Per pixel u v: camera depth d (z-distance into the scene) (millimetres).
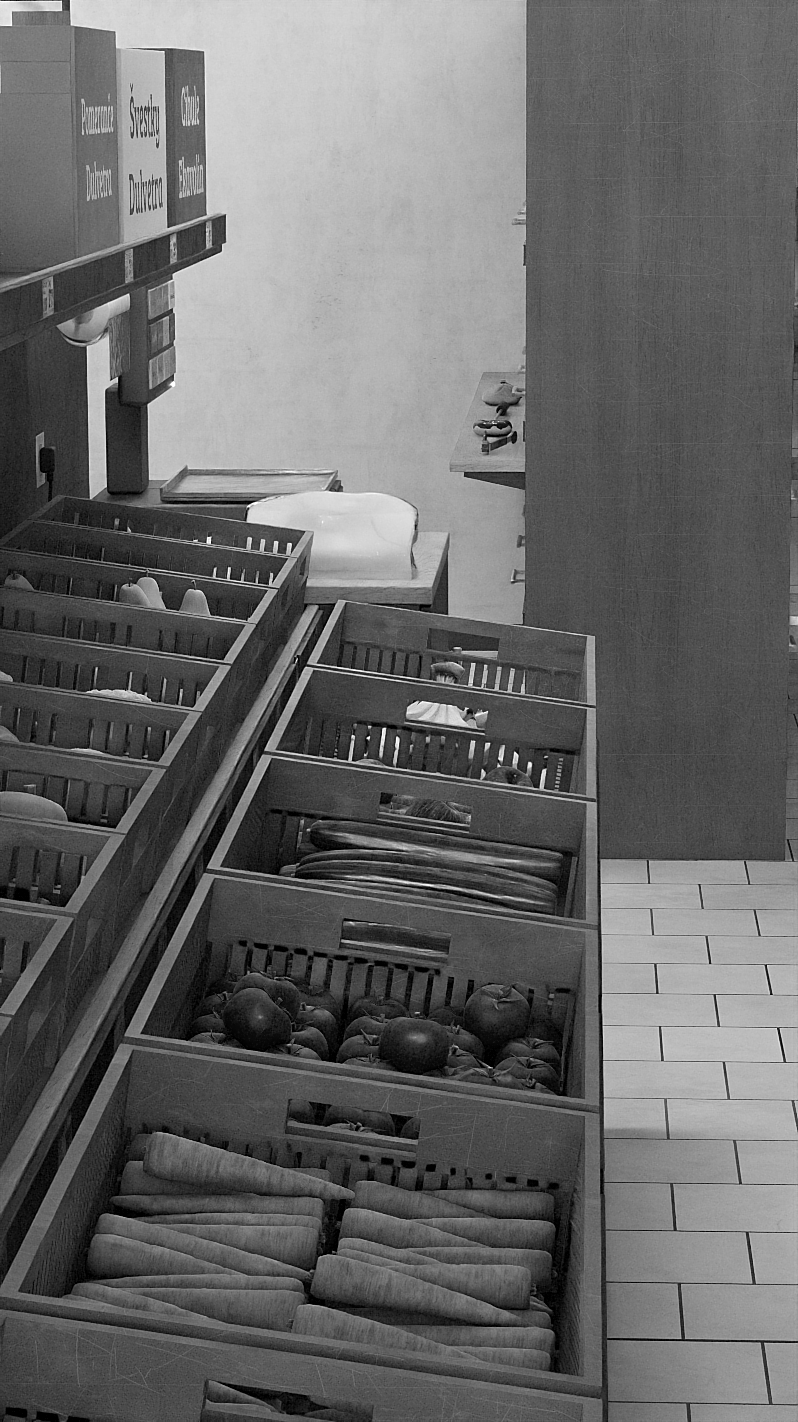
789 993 6251
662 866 7274
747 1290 4709
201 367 9970
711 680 7261
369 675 4658
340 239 9882
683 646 7251
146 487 5724
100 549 4962
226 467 10019
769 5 7005
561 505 7212
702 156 7067
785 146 7054
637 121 7062
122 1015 3004
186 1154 2683
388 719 4633
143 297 5473
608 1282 4743
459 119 9803
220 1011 3290
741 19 7014
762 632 7237
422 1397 2183
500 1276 2503
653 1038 5959
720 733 7280
